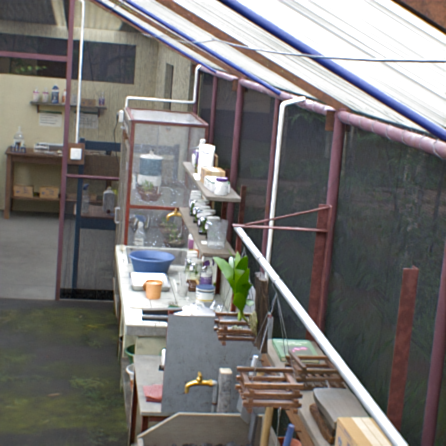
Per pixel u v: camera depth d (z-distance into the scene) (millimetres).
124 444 5612
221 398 4126
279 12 2128
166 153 8389
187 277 6136
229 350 4297
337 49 2203
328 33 2003
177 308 4766
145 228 7626
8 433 5642
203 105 8015
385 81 2296
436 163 2687
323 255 3354
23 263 9638
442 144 2543
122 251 6630
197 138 8301
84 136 12293
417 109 2514
